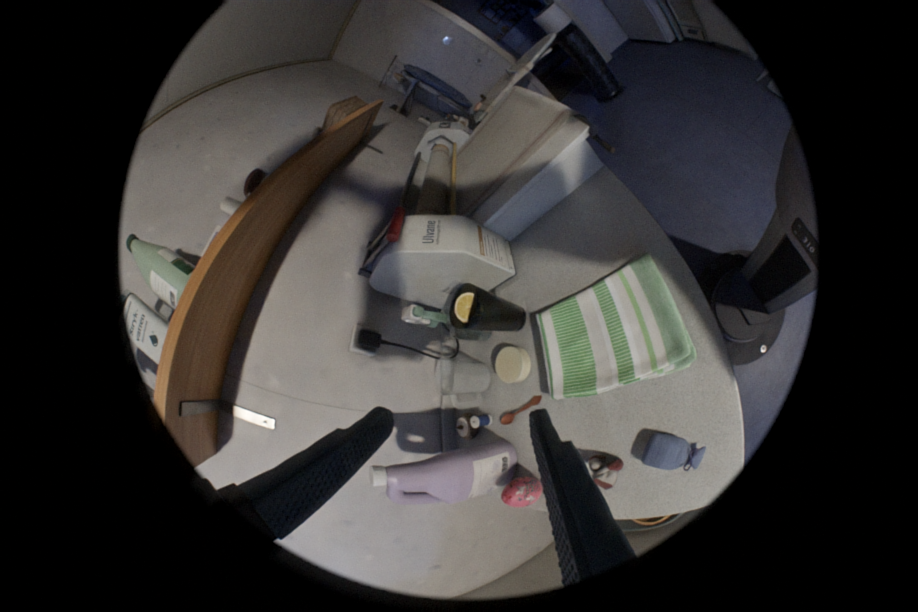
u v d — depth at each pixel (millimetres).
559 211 436
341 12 810
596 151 1279
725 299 361
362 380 383
